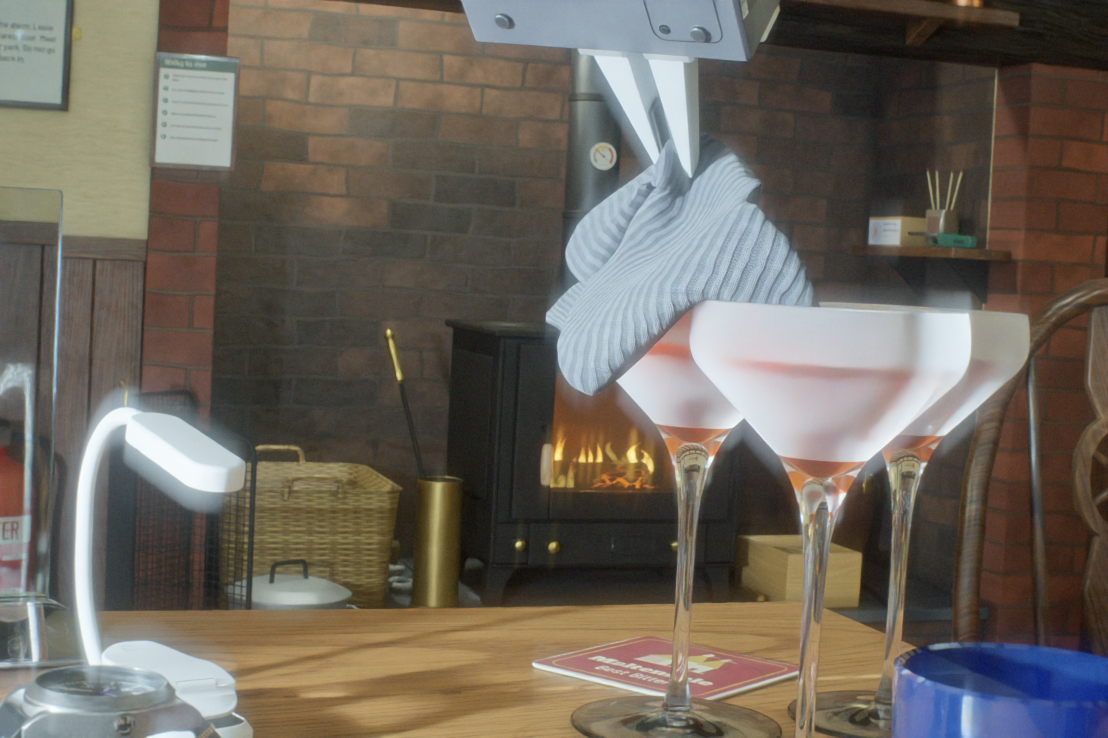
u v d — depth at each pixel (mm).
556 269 4612
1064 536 4253
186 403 3529
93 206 3511
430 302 4512
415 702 724
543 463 3880
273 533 3727
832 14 3931
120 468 3104
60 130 3482
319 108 4393
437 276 4513
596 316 608
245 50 4327
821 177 4834
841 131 4845
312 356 4425
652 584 4340
